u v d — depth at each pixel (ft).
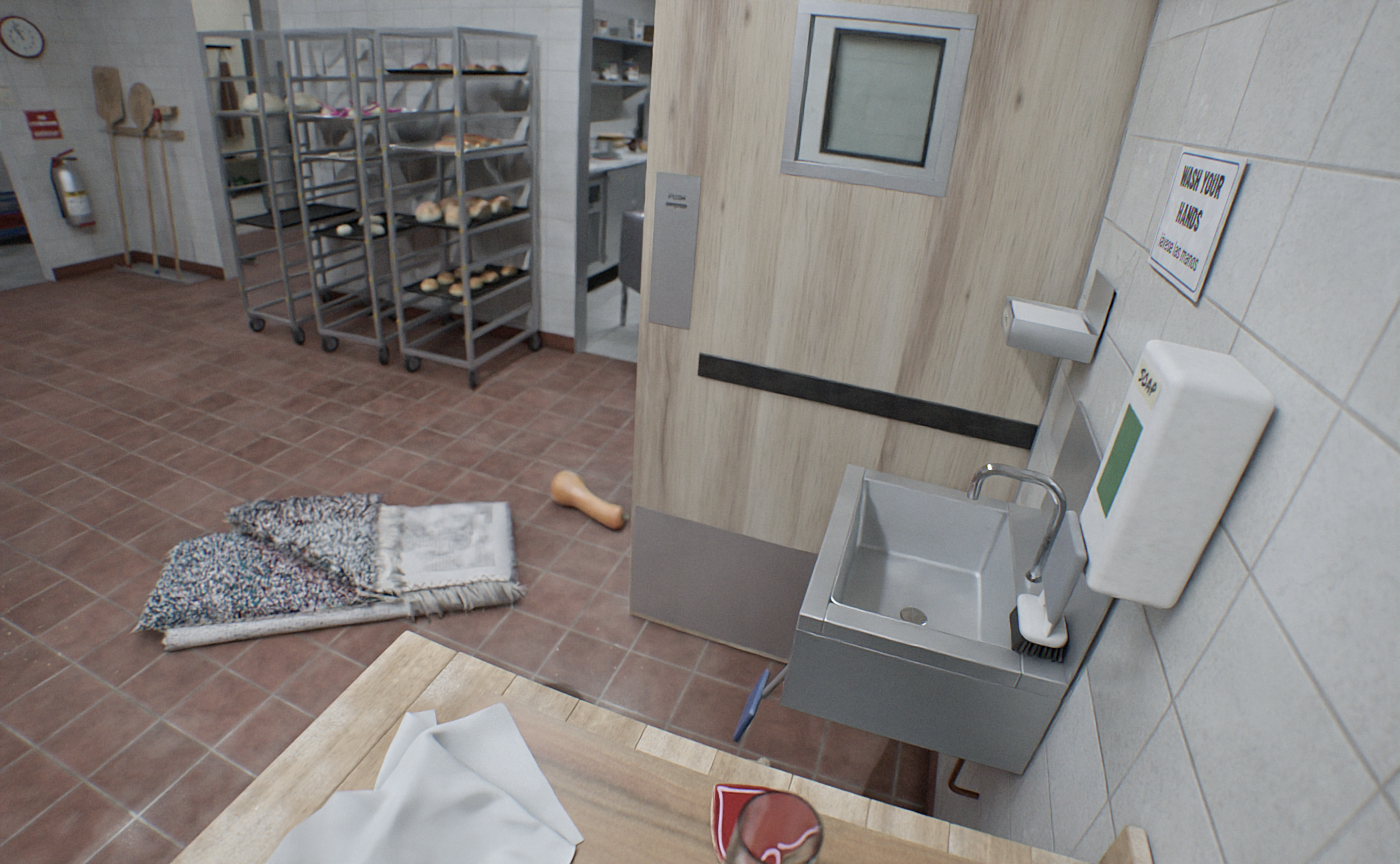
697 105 4.567
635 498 6.170
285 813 1.825
